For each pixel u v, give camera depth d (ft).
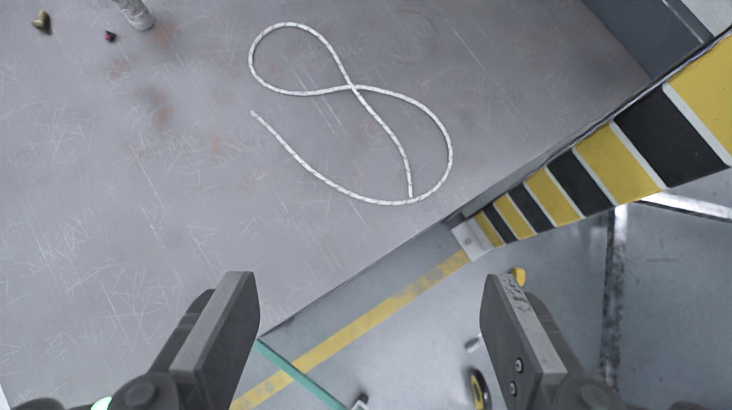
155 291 1.163
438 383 3.873
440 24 1.428
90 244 1.188
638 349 4.023
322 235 1.223
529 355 0.264
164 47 1.362
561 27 1.446
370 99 1.343
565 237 4.284
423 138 1.315
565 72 1.400
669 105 1.427
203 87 1.330
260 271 1.189
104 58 1.343
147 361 1.115
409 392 3.843
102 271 1.170
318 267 1.199
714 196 4.472
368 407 3.796
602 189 2.009
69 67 1.330
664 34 1.275
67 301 1.145
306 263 1.200
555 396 0.242
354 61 1.376
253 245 1.207
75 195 1.223
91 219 1.207
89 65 1.335
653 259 4.262
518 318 0.298
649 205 4.152
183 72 1.341
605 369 3.595
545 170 2.371
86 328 1.129
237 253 1.200
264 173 1.265
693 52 1.301
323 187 1.261
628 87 1.395
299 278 1.189
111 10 1.391
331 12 1.422
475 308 4.063
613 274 3.812
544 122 1.348
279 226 1.225
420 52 1.396
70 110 1.292
